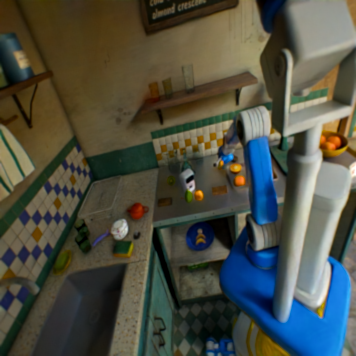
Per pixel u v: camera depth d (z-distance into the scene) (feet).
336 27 0.881
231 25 3.649
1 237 2.685
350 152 5.193
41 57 3.888
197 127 4.542
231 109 4.377
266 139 2.093
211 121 4.477
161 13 3.528
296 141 1.137
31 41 3.693
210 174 4.343
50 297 3.039
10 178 2.670
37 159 3.473
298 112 1.098
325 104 1.093
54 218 3.658
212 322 4.902
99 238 3.627
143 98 4.261
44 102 3.818
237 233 3.976
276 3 1.013
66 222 3.963
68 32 3.694
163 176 4.710
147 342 2.888
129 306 2.658
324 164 1.745
